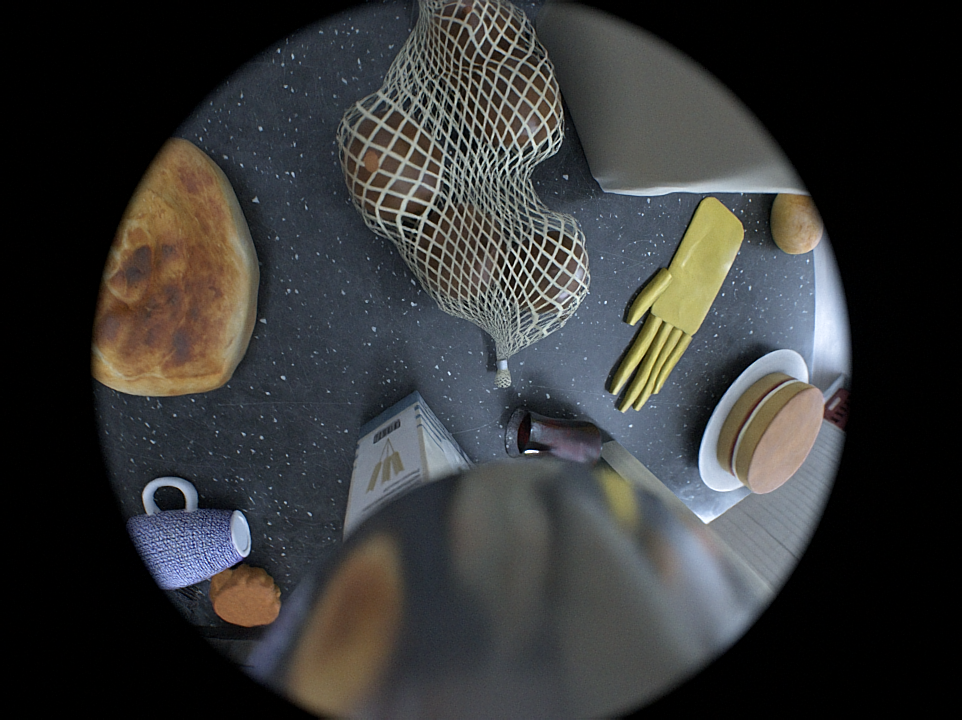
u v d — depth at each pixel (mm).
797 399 367
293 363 295
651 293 343
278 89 217
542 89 197
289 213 253
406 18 217
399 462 236
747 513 1660
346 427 329
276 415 308
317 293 279
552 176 286
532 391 361
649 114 185
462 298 262
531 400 365
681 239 335
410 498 54
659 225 324
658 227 325
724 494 522
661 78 159
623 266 332
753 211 343
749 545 1515
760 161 131
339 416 323
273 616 358
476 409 354
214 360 244
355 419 328
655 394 402
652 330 361
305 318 284
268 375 294
